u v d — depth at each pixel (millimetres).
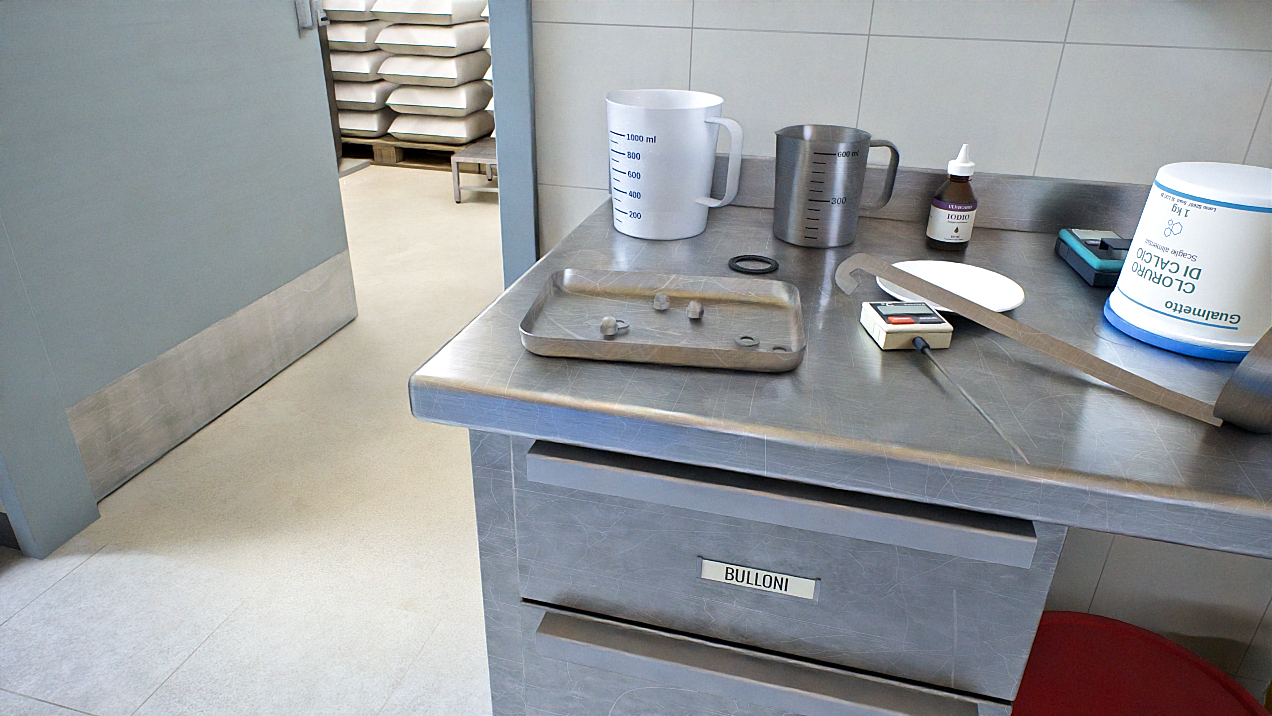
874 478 535
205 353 2197
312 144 2533
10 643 1543
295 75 2415
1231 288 625
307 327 2622
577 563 668
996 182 925
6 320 1606
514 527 697
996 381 609
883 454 527
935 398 584
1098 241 820
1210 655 1131
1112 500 498
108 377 1905
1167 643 949
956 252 871
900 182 953
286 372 2533
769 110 978
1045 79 889
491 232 3804
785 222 881
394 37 4574
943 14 888
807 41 935
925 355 646
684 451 565
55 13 1669
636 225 887
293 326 2551
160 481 2012
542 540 668
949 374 596
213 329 2215
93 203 1809
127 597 1655
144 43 1887
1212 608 1100
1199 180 635
